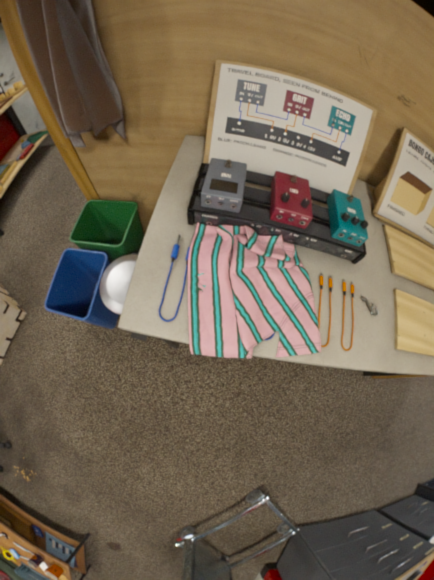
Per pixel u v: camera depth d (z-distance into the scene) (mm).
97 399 1120
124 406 1117
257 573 761
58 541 673
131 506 942
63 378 1141
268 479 1011
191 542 742
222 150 528
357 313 469
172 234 511
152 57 353
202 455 1055
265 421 1109
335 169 494
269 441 1077
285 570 641
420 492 780
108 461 1022
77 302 1133
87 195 1014
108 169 834
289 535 766
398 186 456
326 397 1141
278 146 491
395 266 492
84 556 676
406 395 1121
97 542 821
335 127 408
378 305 476
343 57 236
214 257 471
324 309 470
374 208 541
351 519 805
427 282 485
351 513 888
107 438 1061
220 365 1190
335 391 1150
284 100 393
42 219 1440
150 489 985
